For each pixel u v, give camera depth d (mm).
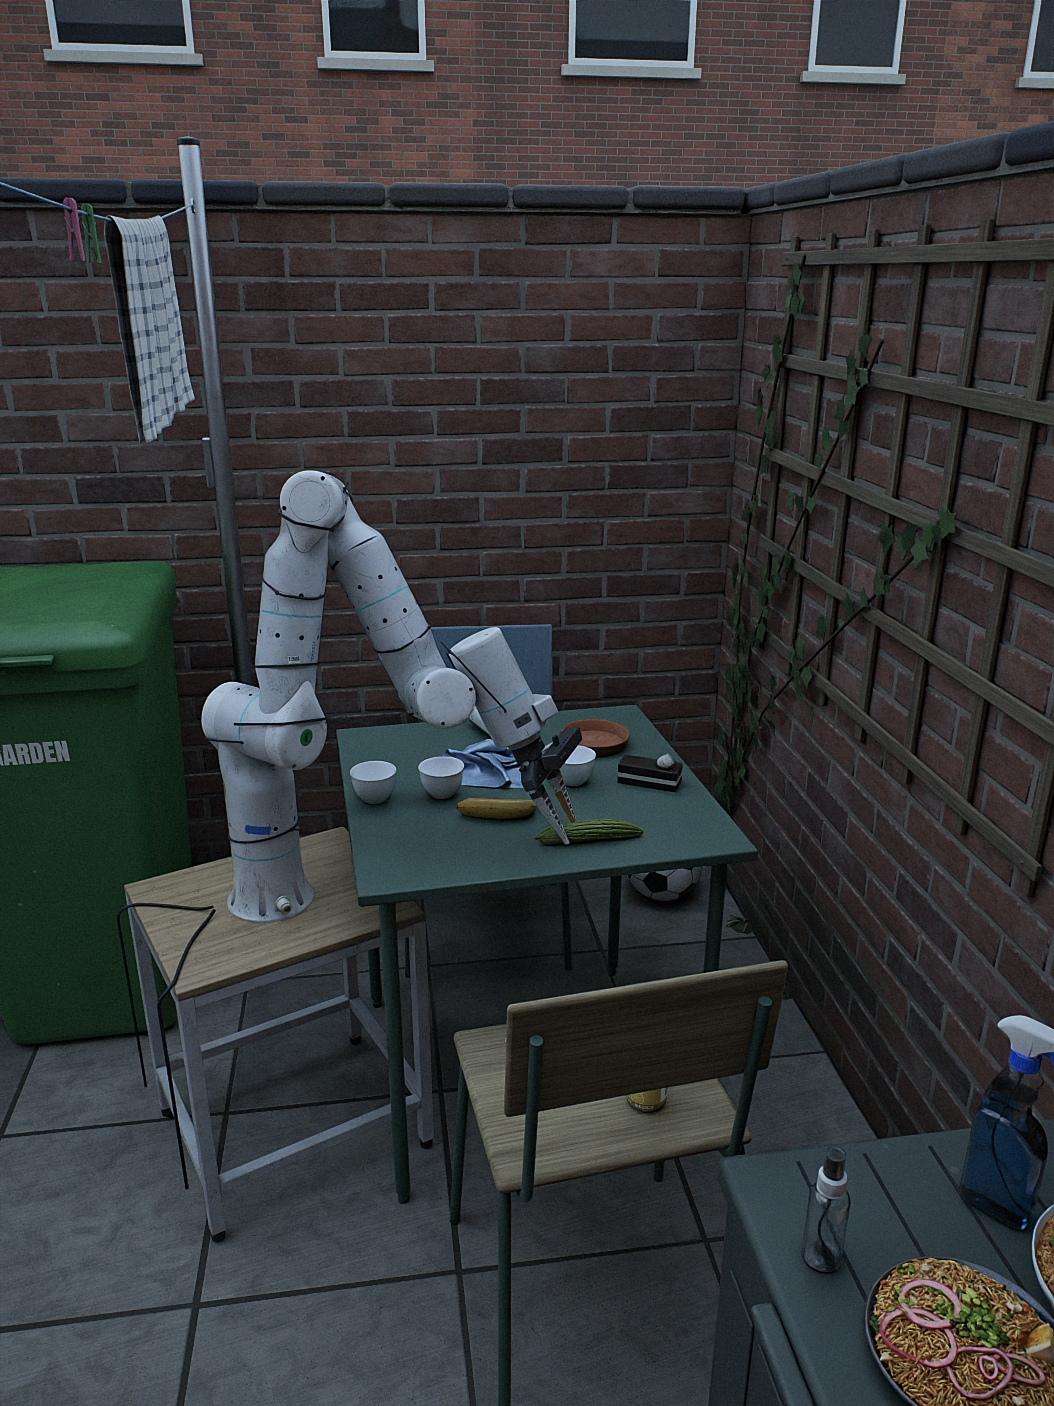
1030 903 1627
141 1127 2218
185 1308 1833
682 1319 1812
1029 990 1640
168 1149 2163
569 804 1900
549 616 2922
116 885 2274
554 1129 1614
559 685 3002
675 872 2904
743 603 2831
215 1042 2262
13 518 2623
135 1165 2124
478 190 2484
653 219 2585
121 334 1626
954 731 1823
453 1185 1944
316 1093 2313
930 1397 1043
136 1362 1739
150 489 2644
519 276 2590
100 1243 1954
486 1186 2077
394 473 2719
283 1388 1700
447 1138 2195
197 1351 1759
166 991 1742
